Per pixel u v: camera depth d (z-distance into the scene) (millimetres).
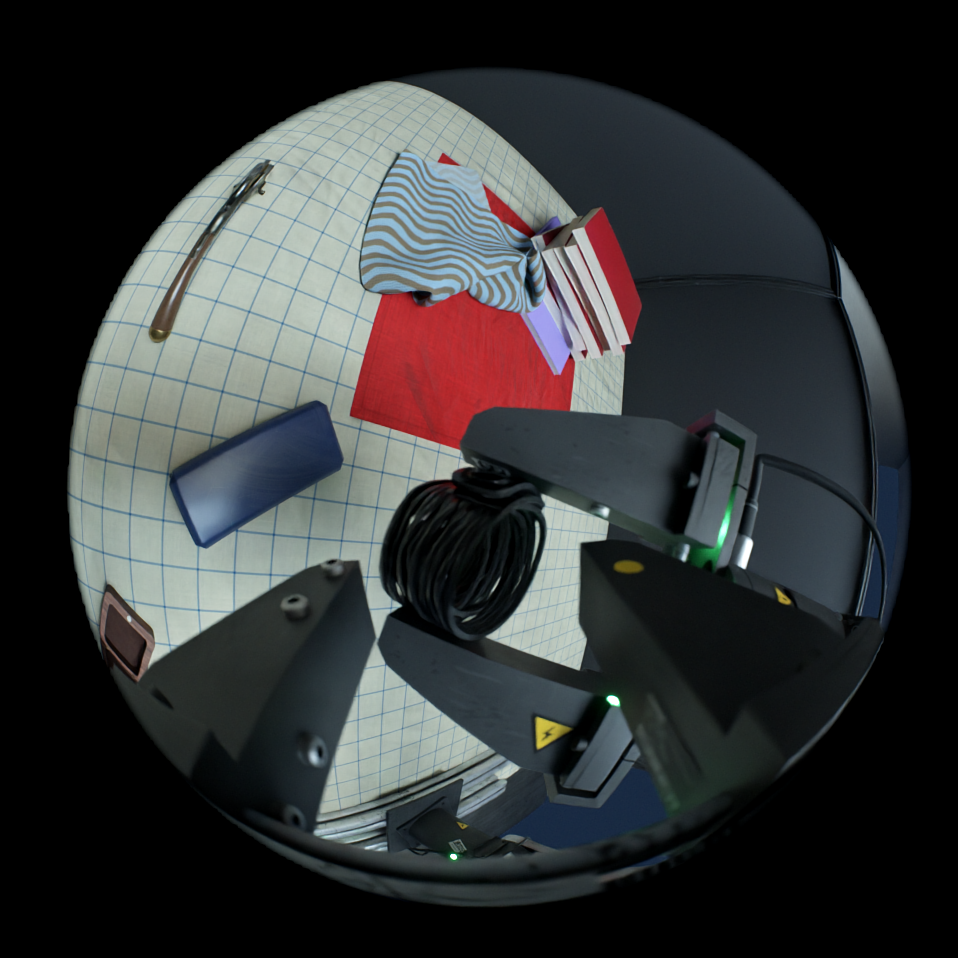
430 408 349
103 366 105
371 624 99
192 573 188
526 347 460
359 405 289
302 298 234
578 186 476
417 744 365
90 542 108
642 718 53
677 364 671
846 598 384
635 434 111
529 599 519
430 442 354
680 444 111
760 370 556
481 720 99
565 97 241
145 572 156
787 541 498
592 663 697
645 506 108
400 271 271
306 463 226
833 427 446
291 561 253
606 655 77
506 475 125
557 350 502
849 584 385
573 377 564
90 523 110
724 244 492
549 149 392
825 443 459
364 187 246
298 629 61
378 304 289
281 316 224
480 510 103
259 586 232
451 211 326
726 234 460
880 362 555
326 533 276
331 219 233
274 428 205
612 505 108
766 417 547
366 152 231
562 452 110
